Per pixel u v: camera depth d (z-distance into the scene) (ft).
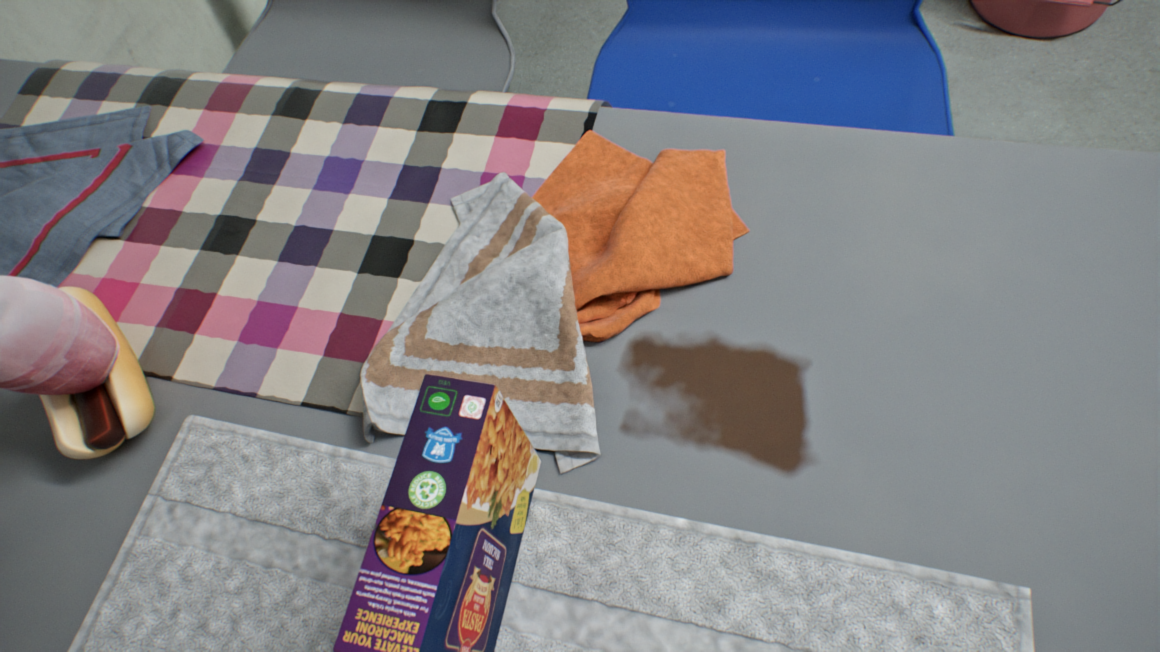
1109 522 1.304
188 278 1.841
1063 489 1.340
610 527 1.401
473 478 1.062
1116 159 1.663
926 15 5.200
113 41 3.280
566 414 1.506
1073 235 1.585
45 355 1.370
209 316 1.779
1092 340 1.467
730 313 1.602
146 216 1.968
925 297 1.560
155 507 1.543
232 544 1.482
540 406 1.536
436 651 1.004
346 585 1.413
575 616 1.332
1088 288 1.522
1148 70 4.712
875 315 1.555
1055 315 1.503
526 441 1.338
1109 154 1.671
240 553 1.471
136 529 1.525
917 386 1.469
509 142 1.906
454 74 3.372
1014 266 1.567
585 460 1.470
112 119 2.155
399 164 1.931
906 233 1.641
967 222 1.634
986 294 1.545
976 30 5.070
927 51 2.974
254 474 1.550
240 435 1.599
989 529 1.324
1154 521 1.296
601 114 1.933
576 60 5.437
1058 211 1.618
